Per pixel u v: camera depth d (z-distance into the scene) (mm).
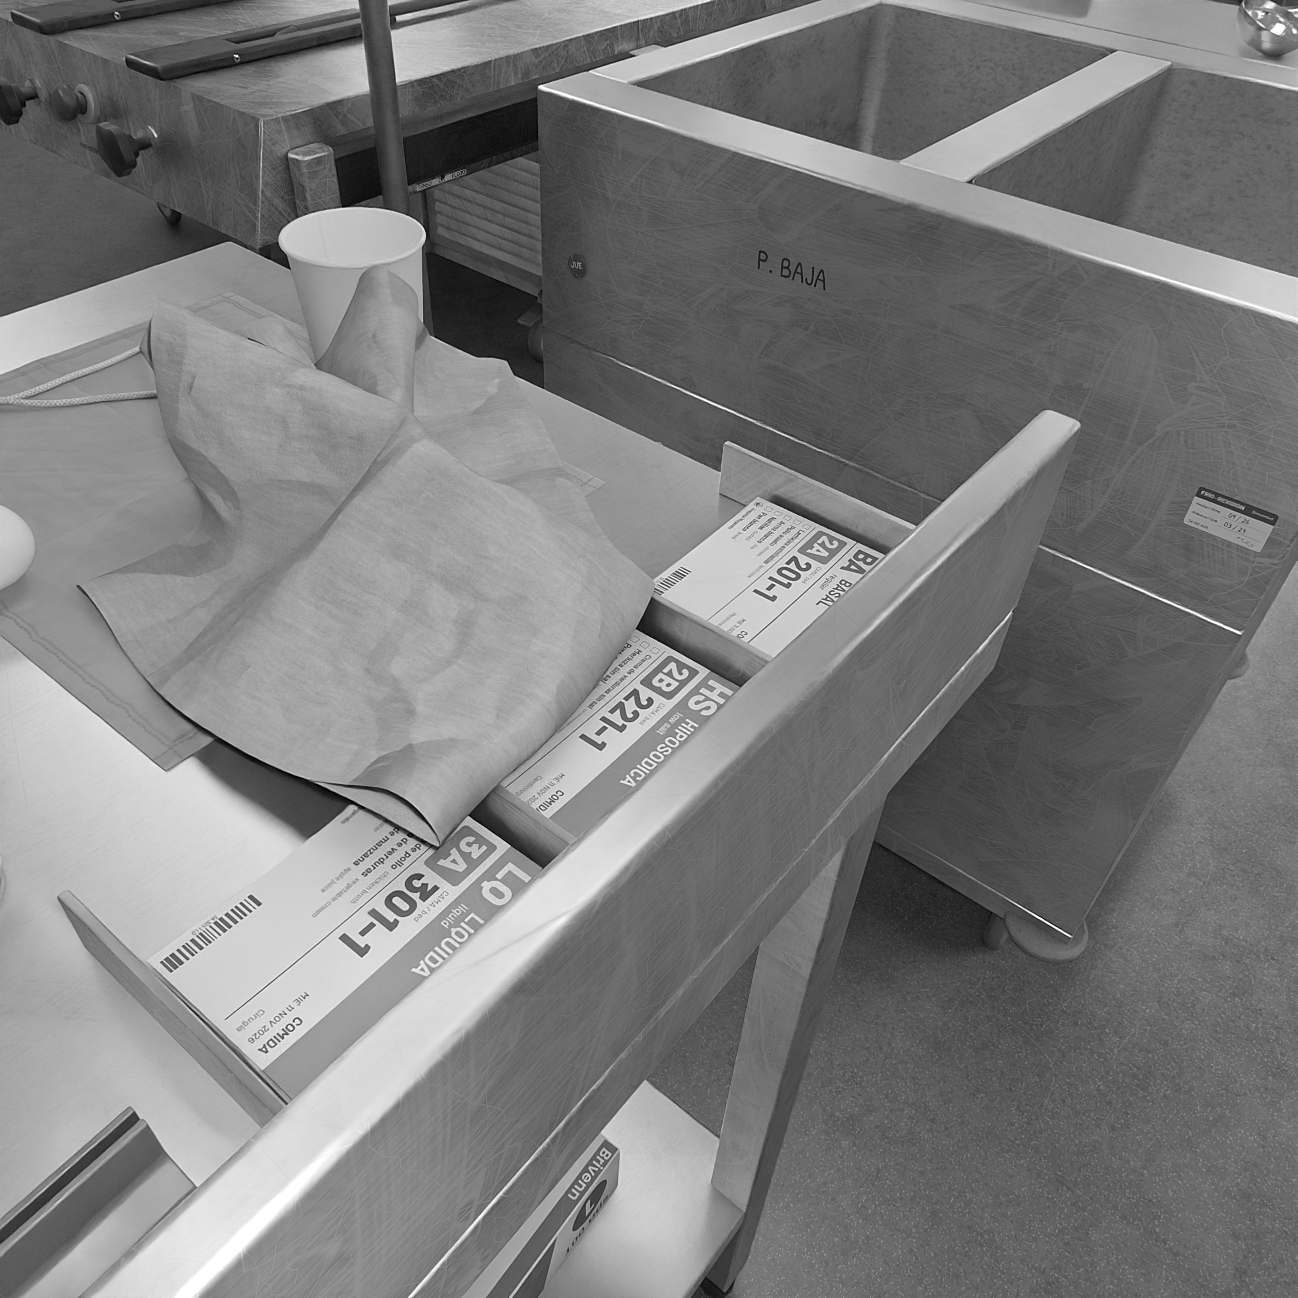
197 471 480
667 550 529
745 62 1213
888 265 920
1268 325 763
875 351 971
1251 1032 1346
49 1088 325
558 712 401
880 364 975
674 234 1044
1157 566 908
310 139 995
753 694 316
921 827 1261
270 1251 212
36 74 1128
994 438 942
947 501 394
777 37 1238
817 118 1382
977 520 386
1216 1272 1144
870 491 1056
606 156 1048
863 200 904
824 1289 1115
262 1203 210
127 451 567
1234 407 805
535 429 589
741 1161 877
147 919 367
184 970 340
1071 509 930
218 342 449
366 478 431
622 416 1220
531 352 2438
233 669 412
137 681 447
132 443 573
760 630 471
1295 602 1972
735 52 1191
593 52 1222
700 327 1083
